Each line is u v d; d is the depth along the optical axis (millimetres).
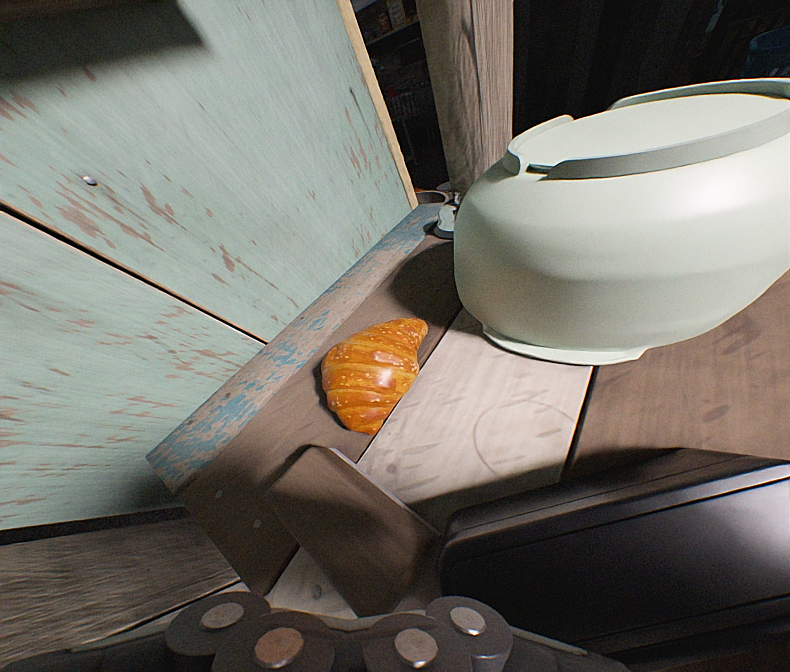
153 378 238
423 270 331
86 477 222
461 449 177
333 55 273
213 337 268
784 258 123
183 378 258
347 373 192
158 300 222
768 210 106
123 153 181
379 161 371
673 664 77
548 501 124
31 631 153
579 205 125
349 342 214
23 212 158
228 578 244
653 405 163
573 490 128
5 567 178
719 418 150
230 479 209
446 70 300
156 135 191
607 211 120
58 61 151
